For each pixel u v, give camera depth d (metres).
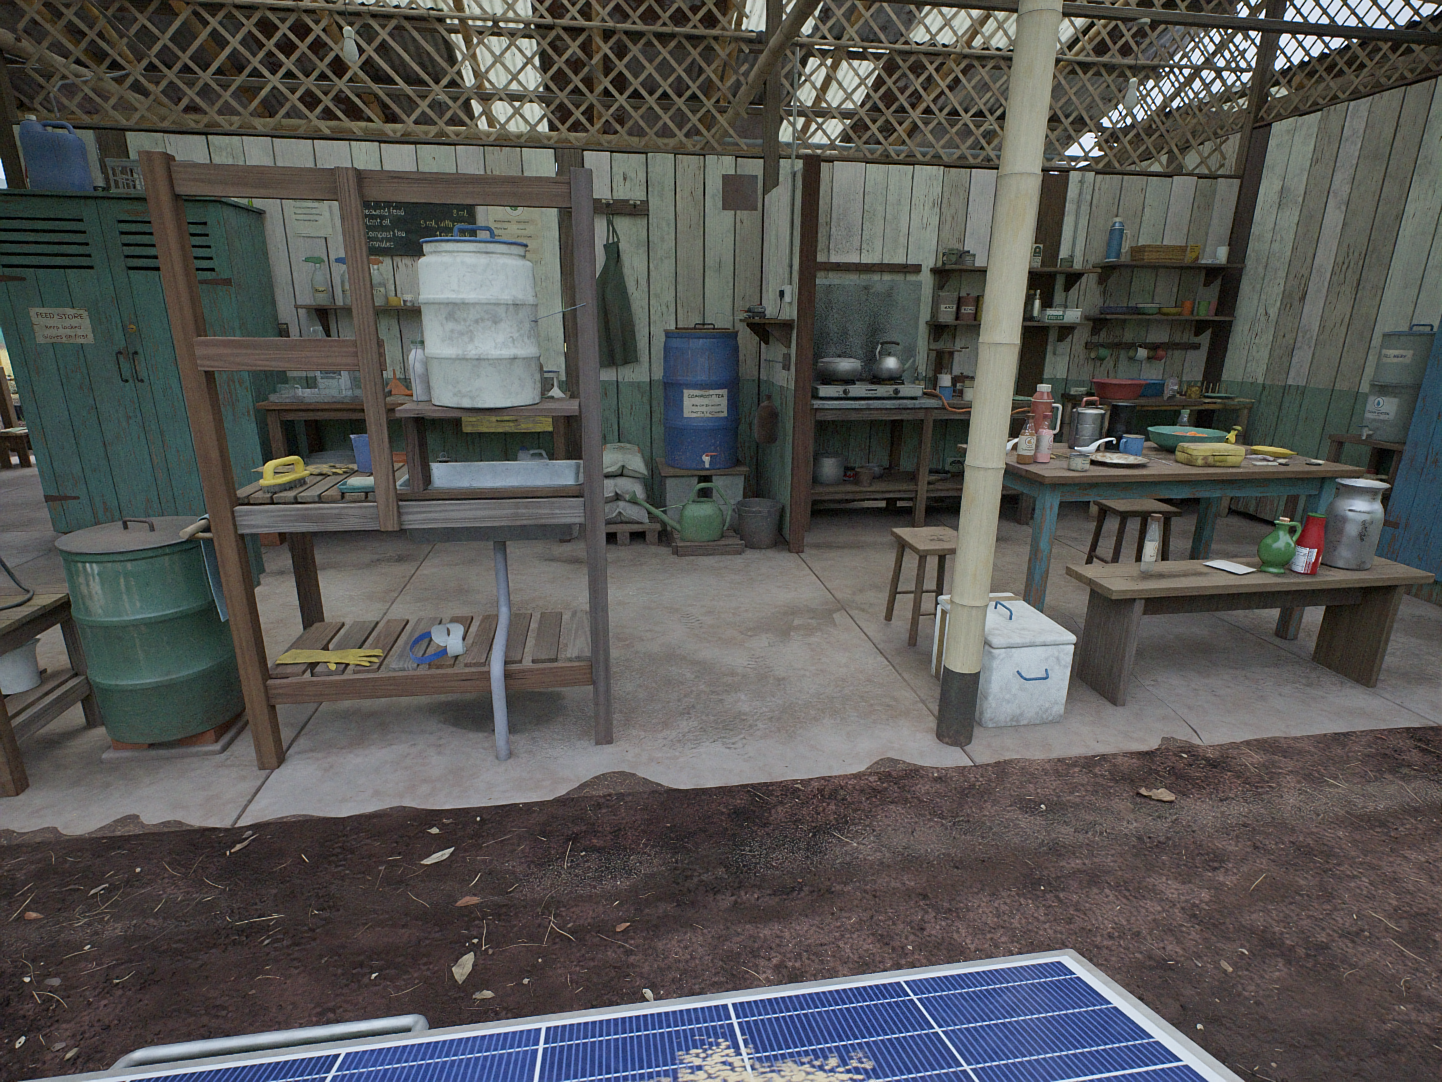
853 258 4.795
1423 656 3.029
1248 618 3.404
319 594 2.556
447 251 1.836
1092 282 5.085
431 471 2.466
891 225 4.772
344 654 2.267
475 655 2.301
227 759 2.239
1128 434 3.203
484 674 2.225
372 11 4.039
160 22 5.346
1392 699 2.679
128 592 2.047
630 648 3.024
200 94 6.175
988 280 1.994
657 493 5.042
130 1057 0.644
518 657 2.292
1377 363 3.910
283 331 4.384
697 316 4.750
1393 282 4.104
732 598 3.578
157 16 5.292
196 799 2.054
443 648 2.347
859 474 4.715
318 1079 0.582
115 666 2.096
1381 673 2.877
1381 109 4.134
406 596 3.557
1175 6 5.459
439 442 4.729
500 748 2.234
